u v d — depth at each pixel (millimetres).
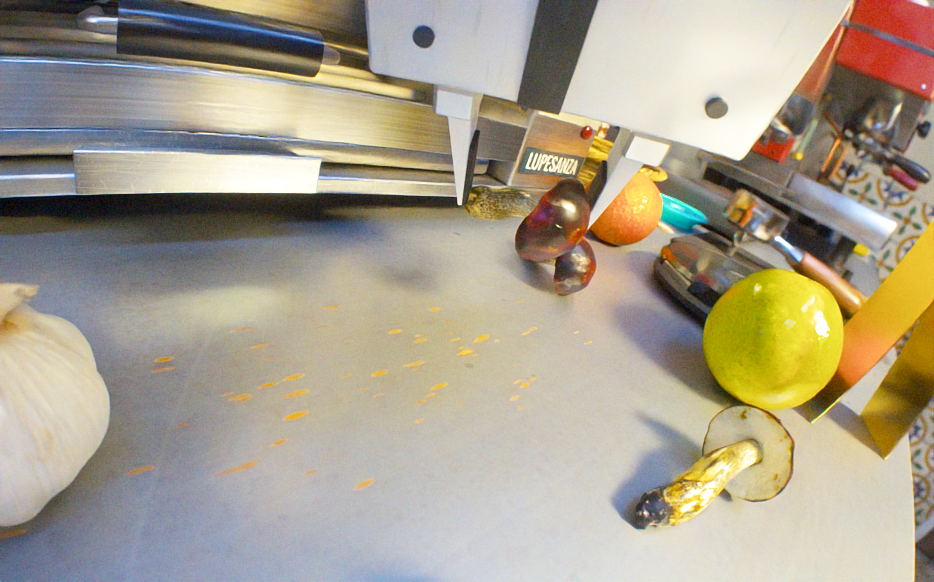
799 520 133
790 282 173
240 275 170
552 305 230
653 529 119
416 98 366
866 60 578
